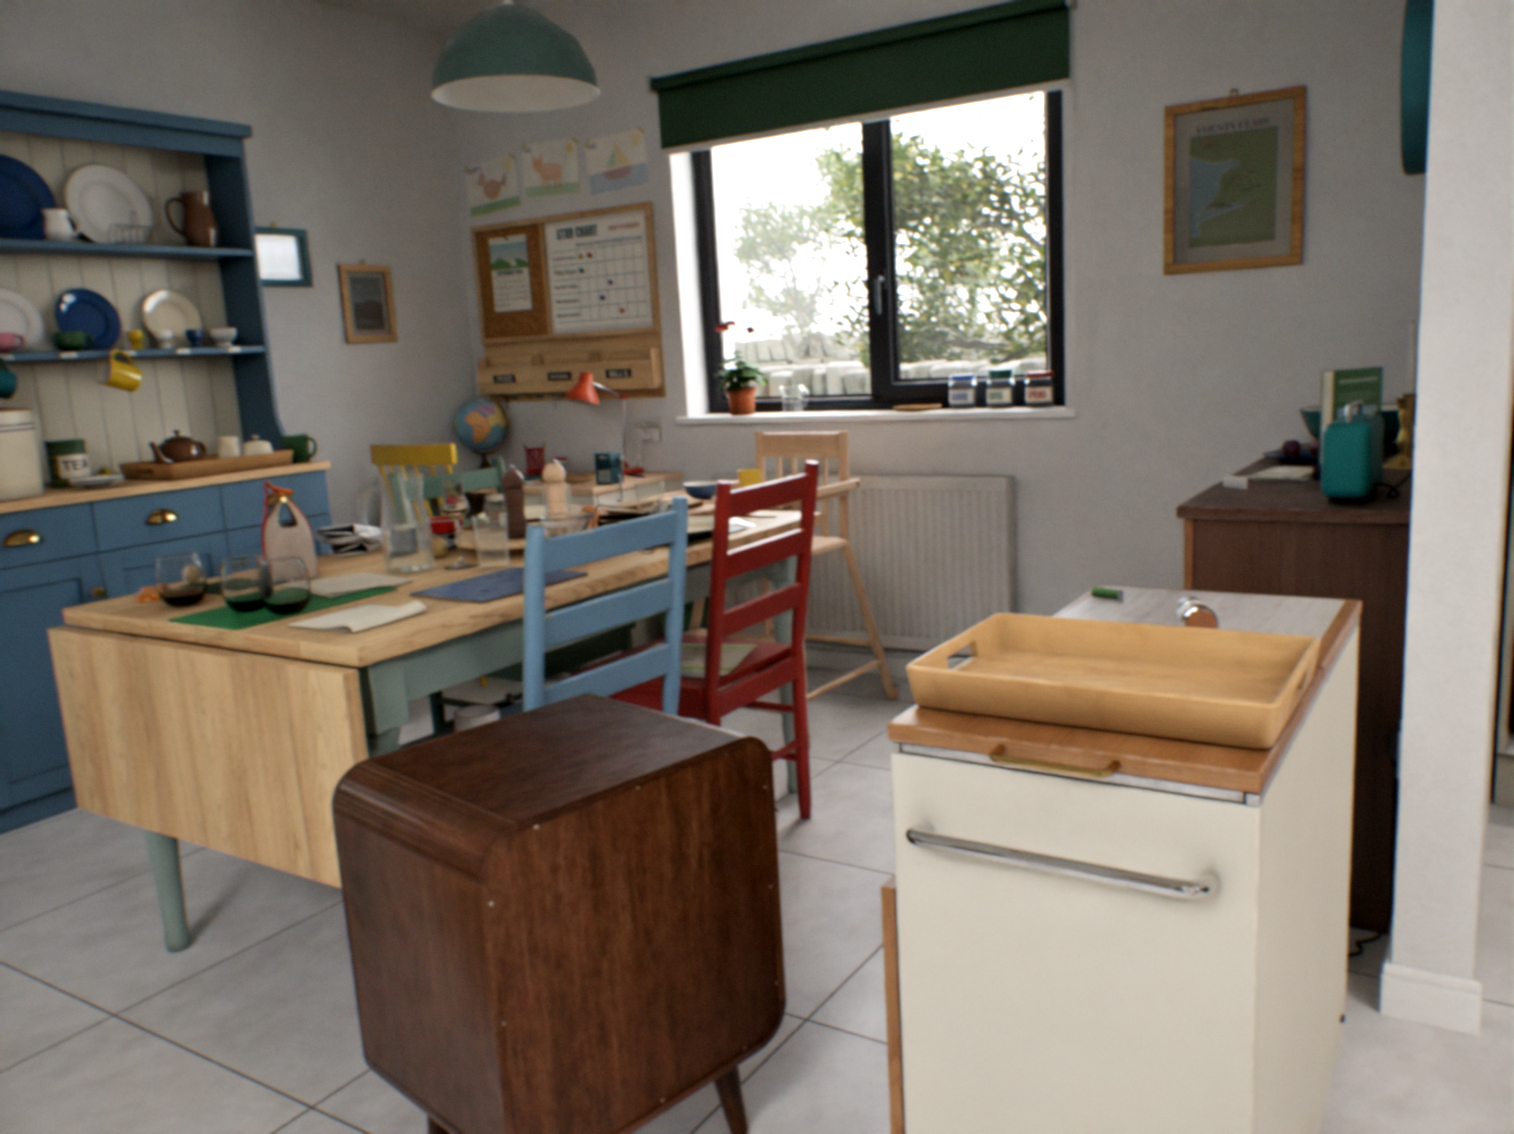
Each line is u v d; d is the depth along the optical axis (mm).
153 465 3611
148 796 2253
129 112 3580
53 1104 2004
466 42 2557
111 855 3052
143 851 3066
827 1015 2139
